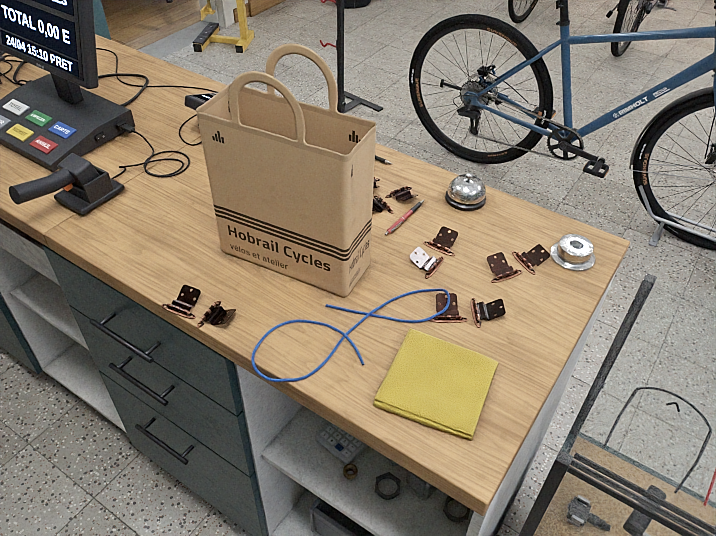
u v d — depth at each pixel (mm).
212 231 1216
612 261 1178
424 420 909
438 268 1154
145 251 1171
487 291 1114
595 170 2489
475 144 3129
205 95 1418
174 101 1572
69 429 1924
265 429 1300
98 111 1435
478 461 875
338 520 1622
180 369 1200
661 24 4255
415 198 1305
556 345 1028
